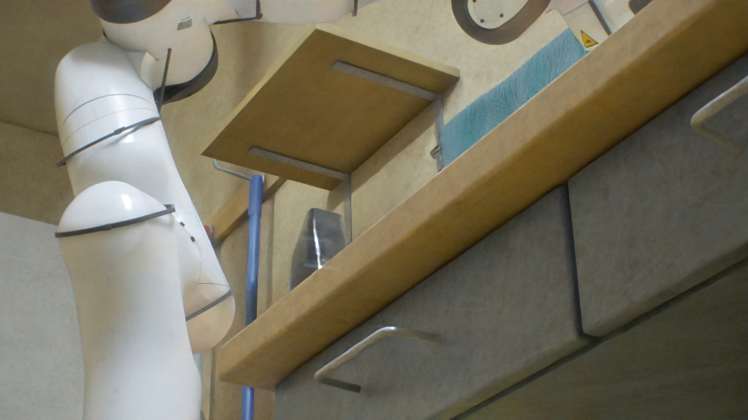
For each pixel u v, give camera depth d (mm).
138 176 1302
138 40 1386
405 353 806
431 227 755
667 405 749
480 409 748
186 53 1430
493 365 719
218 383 2667
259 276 2613
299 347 909
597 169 679
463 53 2107
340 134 2241
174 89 1470
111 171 1293
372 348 844
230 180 2884
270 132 2231
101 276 1163
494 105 1804
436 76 2091
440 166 2076
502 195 723
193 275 1241
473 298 753
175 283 1195
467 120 1844
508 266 730
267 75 2099
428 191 756
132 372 1160
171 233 1203
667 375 706
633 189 649
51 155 3882
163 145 1331
